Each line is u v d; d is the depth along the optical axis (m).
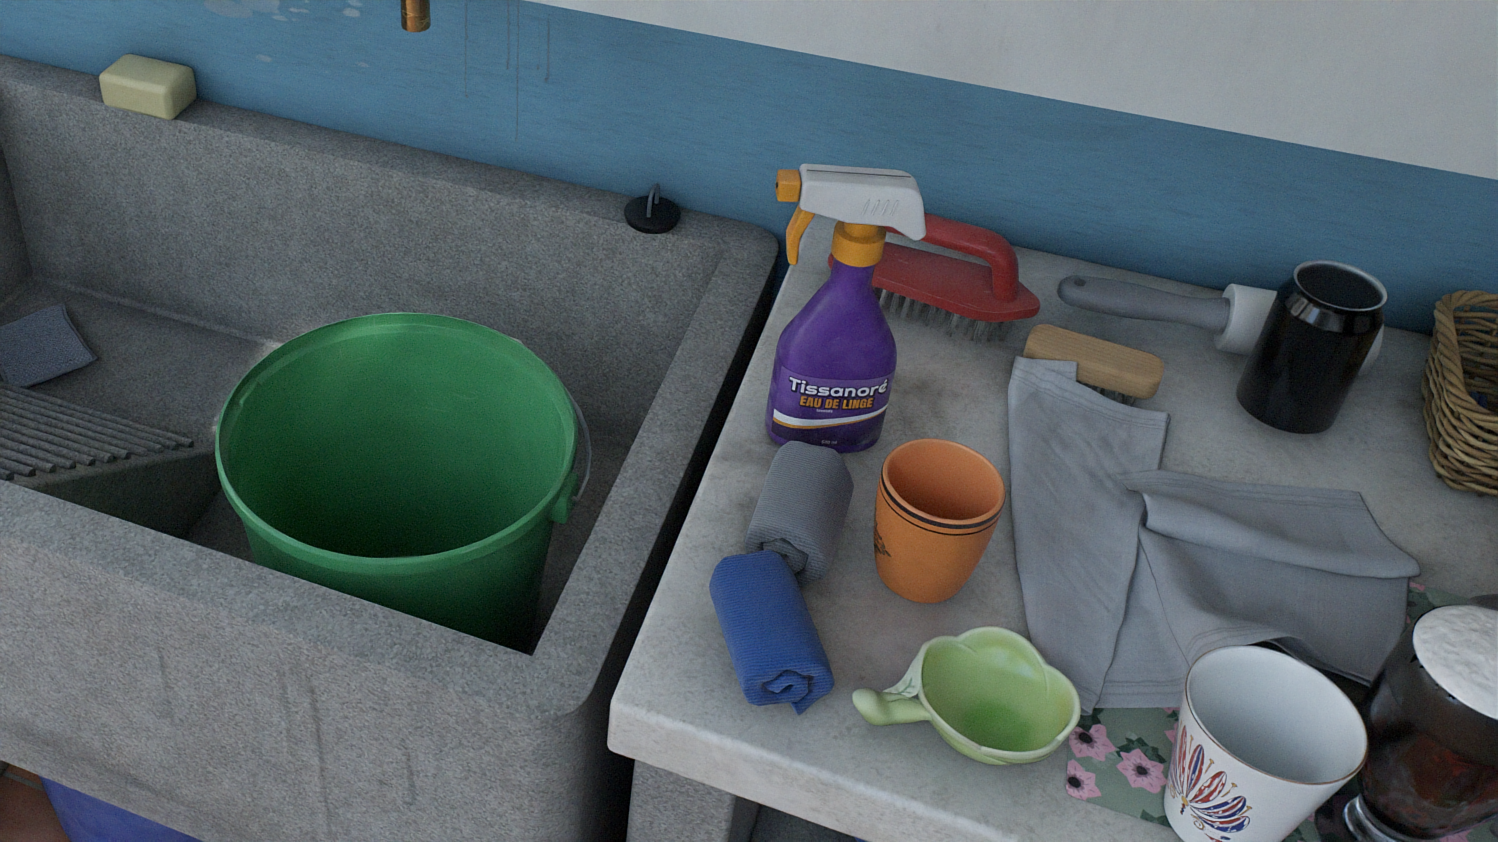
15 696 1.175
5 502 1.062
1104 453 1.037
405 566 1.018
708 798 0.958
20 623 1.102
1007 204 1.227
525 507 1.258
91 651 1.085
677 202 1.358
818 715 0.868
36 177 1.617
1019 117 1.179
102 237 1.632
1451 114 1.052
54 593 1.057
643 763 0.964
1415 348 1.133
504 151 1.402
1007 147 1.198
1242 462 1.035
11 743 1.228
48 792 1.680
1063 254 1.234
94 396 1.553
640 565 1.012
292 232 1.511
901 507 0.887
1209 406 1.081
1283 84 1.084
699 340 1.204
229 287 1.598
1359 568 0.942
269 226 1.519
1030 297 1.124
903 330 1.151
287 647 0.978
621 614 0.978
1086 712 0.861
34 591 1.066
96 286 1.686
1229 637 0.850
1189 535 0.959
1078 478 1.014
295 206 1.487
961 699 0.868
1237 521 0.962
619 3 1.261
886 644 0.909
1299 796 0.726
